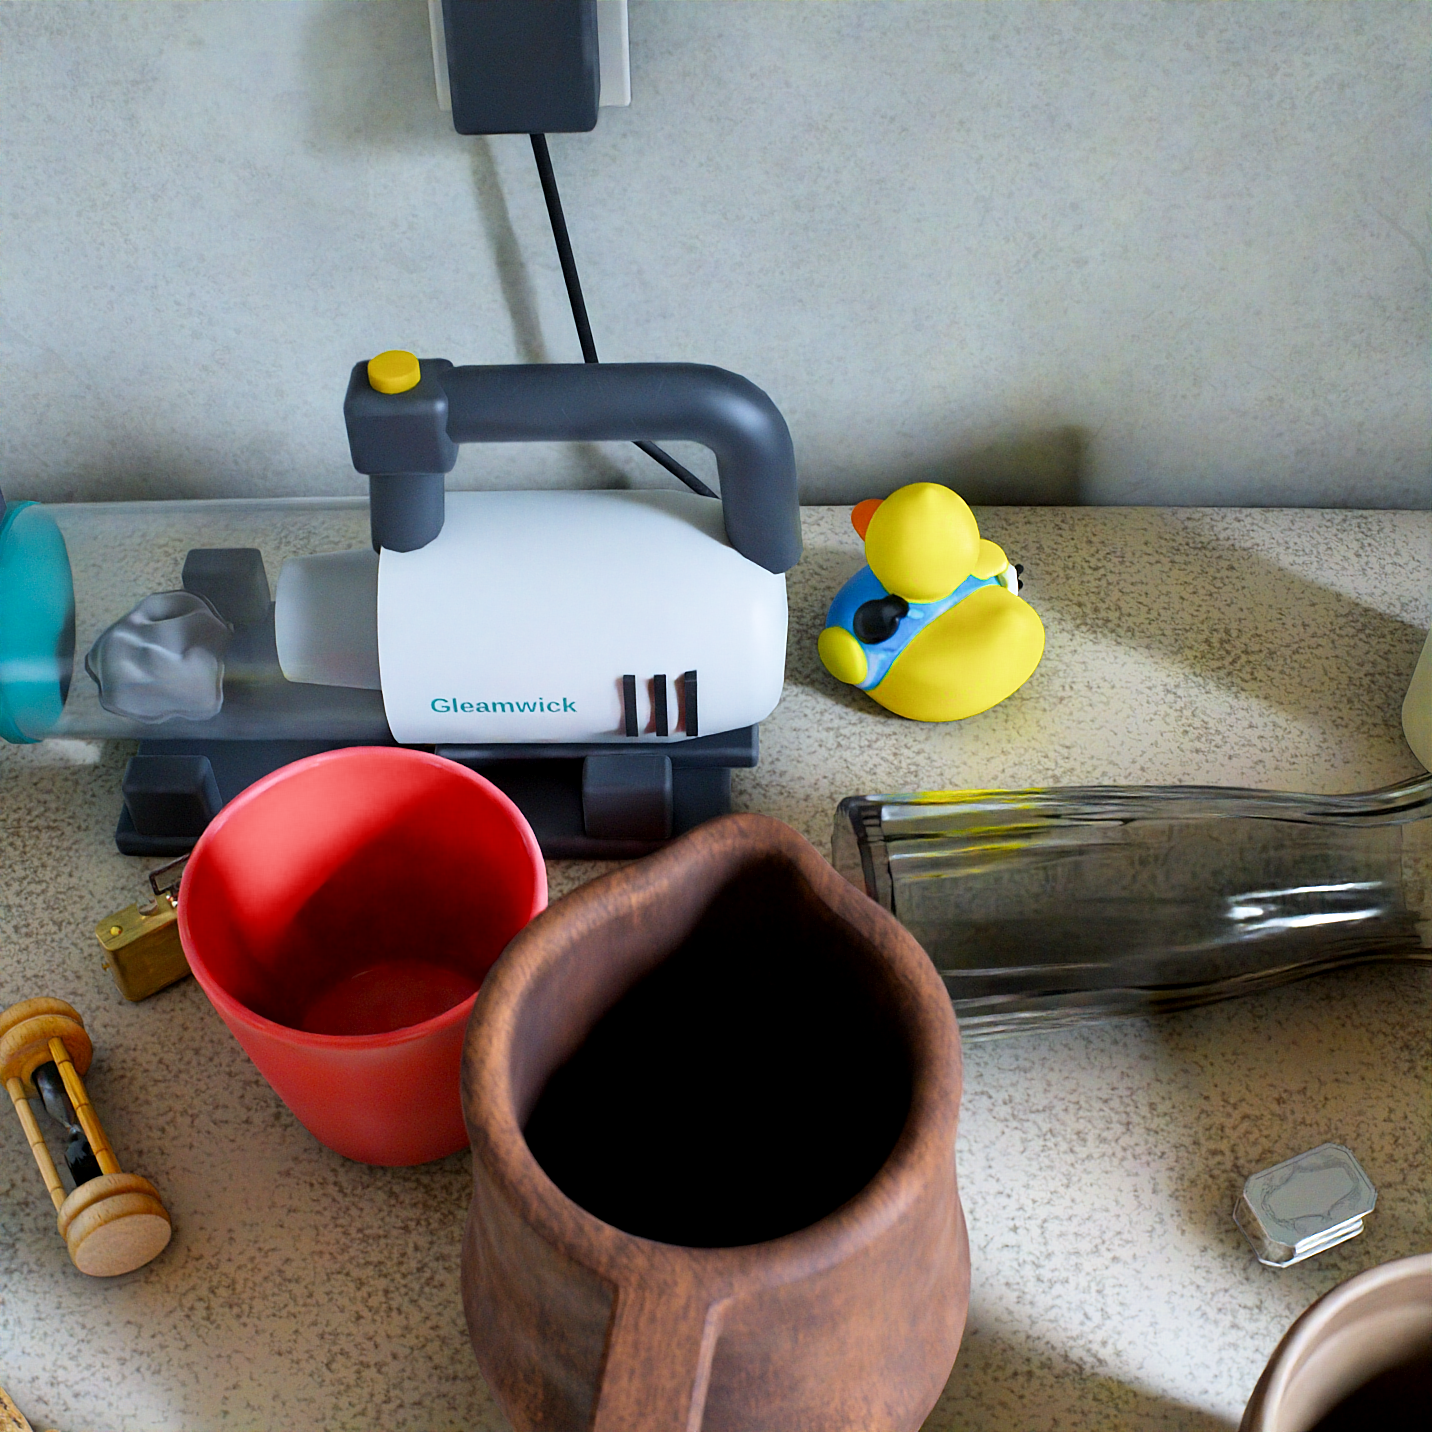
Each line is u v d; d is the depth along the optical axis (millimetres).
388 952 604
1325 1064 585
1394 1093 576
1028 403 757
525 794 653
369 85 649
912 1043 394
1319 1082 580
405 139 666
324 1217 551
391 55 641
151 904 596
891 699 681
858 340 735
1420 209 684
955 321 728
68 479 784
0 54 633
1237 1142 566
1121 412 760
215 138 664
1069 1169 561
